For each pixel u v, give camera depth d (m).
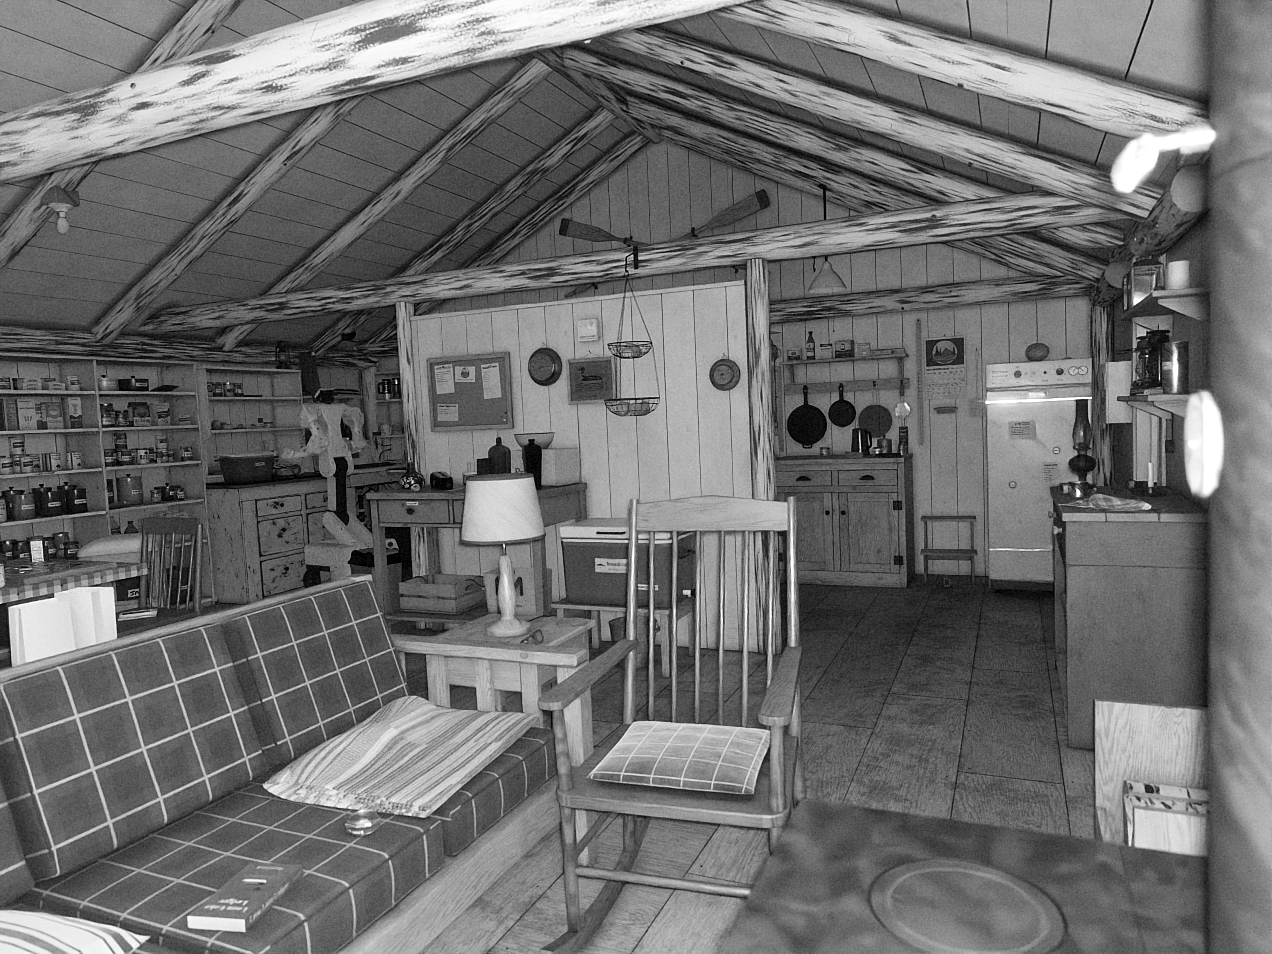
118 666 1.810
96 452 5.544
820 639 4.626
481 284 4.877
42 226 4.533
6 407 5.141
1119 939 0.742
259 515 6.347
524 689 2.420
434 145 5.692
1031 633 4.556
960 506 6.139
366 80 1.844
